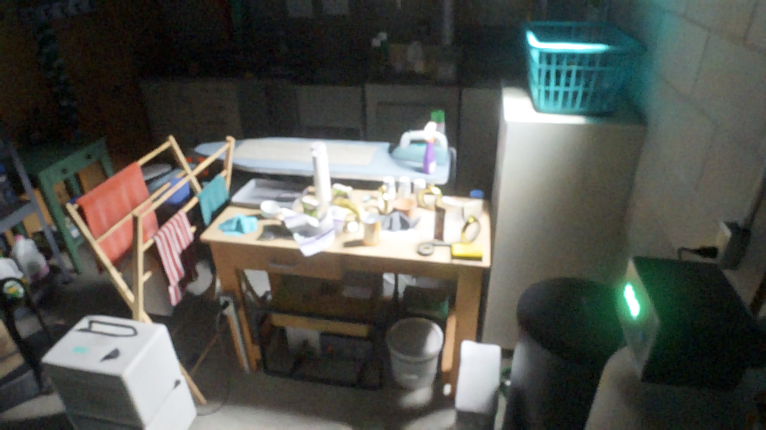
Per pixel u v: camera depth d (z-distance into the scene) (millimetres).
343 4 3955
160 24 4289
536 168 1880
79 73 3438
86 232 1771
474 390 1650
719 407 963
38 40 2987
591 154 1810
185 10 4234
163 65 4082
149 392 1748
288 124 4605
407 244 1870
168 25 4333
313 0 3987
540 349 1390
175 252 1952
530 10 3682
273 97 4494
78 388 1696
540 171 1883
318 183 2092
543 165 1868
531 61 1936
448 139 3577
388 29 3991
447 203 2128
